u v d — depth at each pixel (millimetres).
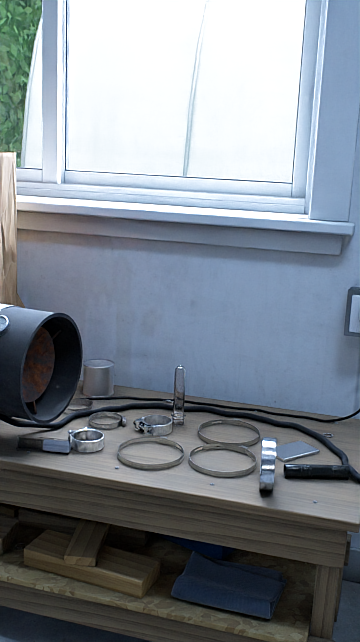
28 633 1570
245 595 1385
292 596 1456
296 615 1398
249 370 1781
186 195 1835
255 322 1751
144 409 1696
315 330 1714
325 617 1349
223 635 1375
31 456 1419
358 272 1657
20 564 1524
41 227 1842
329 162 1607
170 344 1826
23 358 1318
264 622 1373
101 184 1948
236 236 1703
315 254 1676
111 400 1746
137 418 1639
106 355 1884
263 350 1760
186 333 1808
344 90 1566
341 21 1539
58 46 1861
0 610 1642
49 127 1911
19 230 1879
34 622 1607
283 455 1459
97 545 1502
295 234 1663
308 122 1763
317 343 1719
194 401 1747
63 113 1935
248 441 1510
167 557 1574
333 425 1650
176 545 1623
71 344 1505
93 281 1850
